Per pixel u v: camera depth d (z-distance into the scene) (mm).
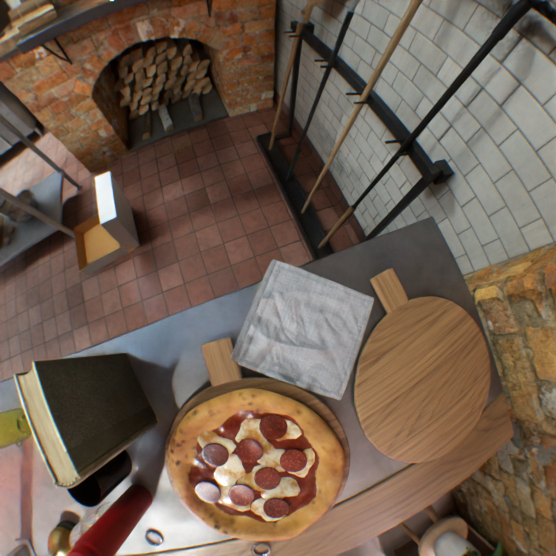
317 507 288
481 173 524
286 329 388
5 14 521
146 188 1509
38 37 488
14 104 1253
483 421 353
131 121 1644
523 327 330
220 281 1369
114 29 741
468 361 371
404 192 896
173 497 304
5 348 1156
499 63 326
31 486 271
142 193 1500
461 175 597
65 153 1598
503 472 654
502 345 380
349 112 990
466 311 397
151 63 1278
